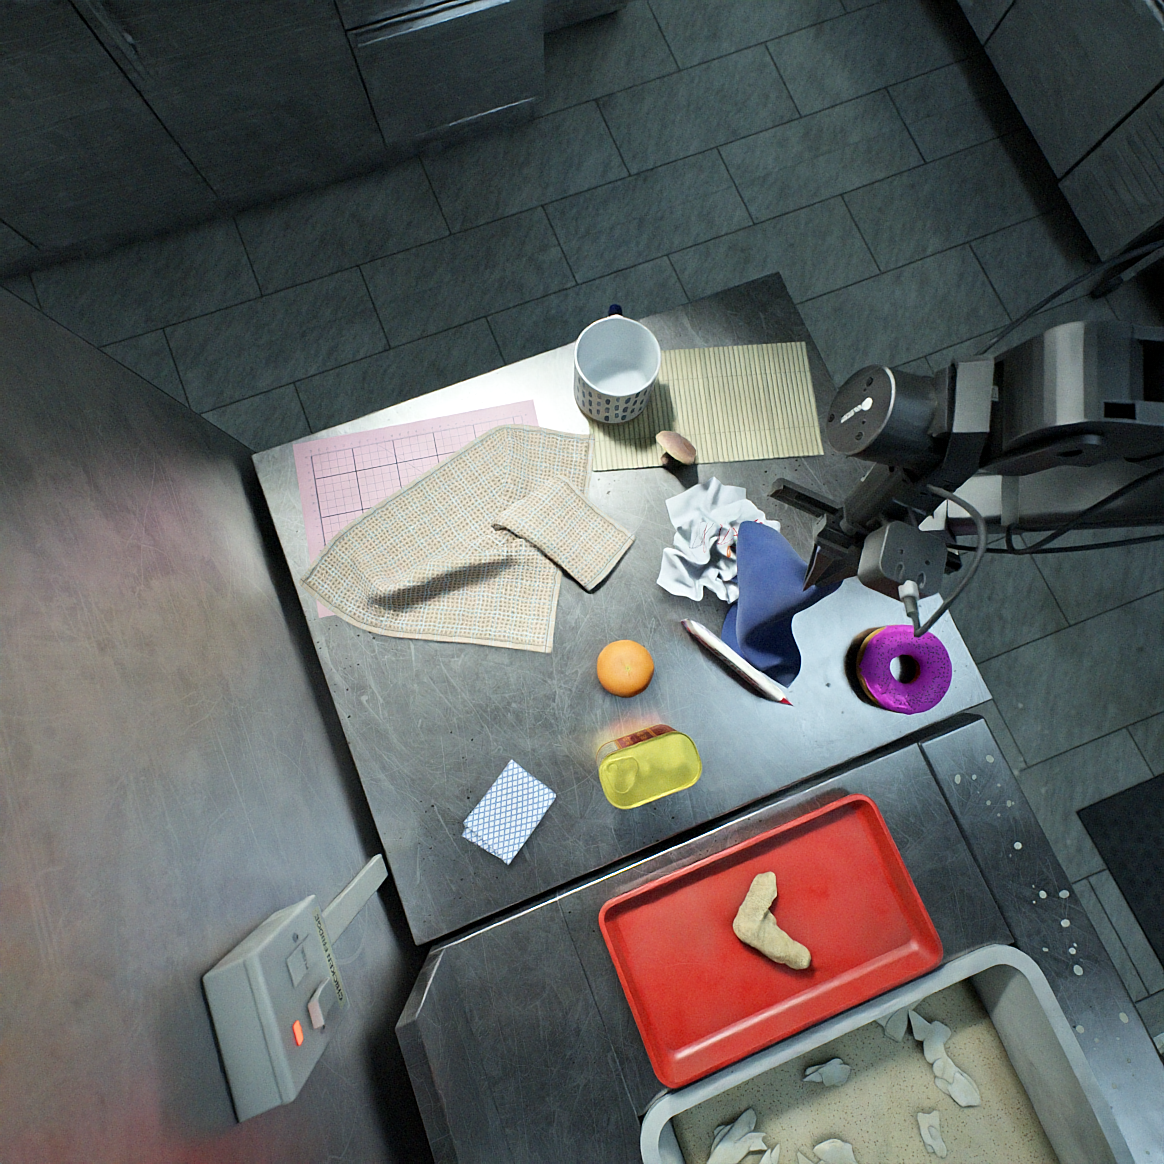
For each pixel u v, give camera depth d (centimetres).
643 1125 58.4
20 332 40.9
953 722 67.0
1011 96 170.2
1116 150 152.4
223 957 36.5
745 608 60.0
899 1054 69.6
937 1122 68.6
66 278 167.7
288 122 145.4
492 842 61.4
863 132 182.1
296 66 134.9
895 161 180.8
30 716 30.2
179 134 139.3
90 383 46.1
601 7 179.9
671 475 69.4
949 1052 70.5
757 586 58.7
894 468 42.4
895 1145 68.6
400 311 168.9
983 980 69.2
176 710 40.7
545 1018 60.0
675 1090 59.2
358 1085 44.8
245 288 168.8
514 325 169.1
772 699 63.2
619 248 173.9
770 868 62.6
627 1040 59.9
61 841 29.3
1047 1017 60.9
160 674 40.6
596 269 172.6
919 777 64.7
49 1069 25.2
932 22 188.7
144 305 167.1
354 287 169.7
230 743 45.2
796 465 70.0
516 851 60.8
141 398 52.4
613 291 171.6
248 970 34.2
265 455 68.5
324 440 68.7
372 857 61.4
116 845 32.1
